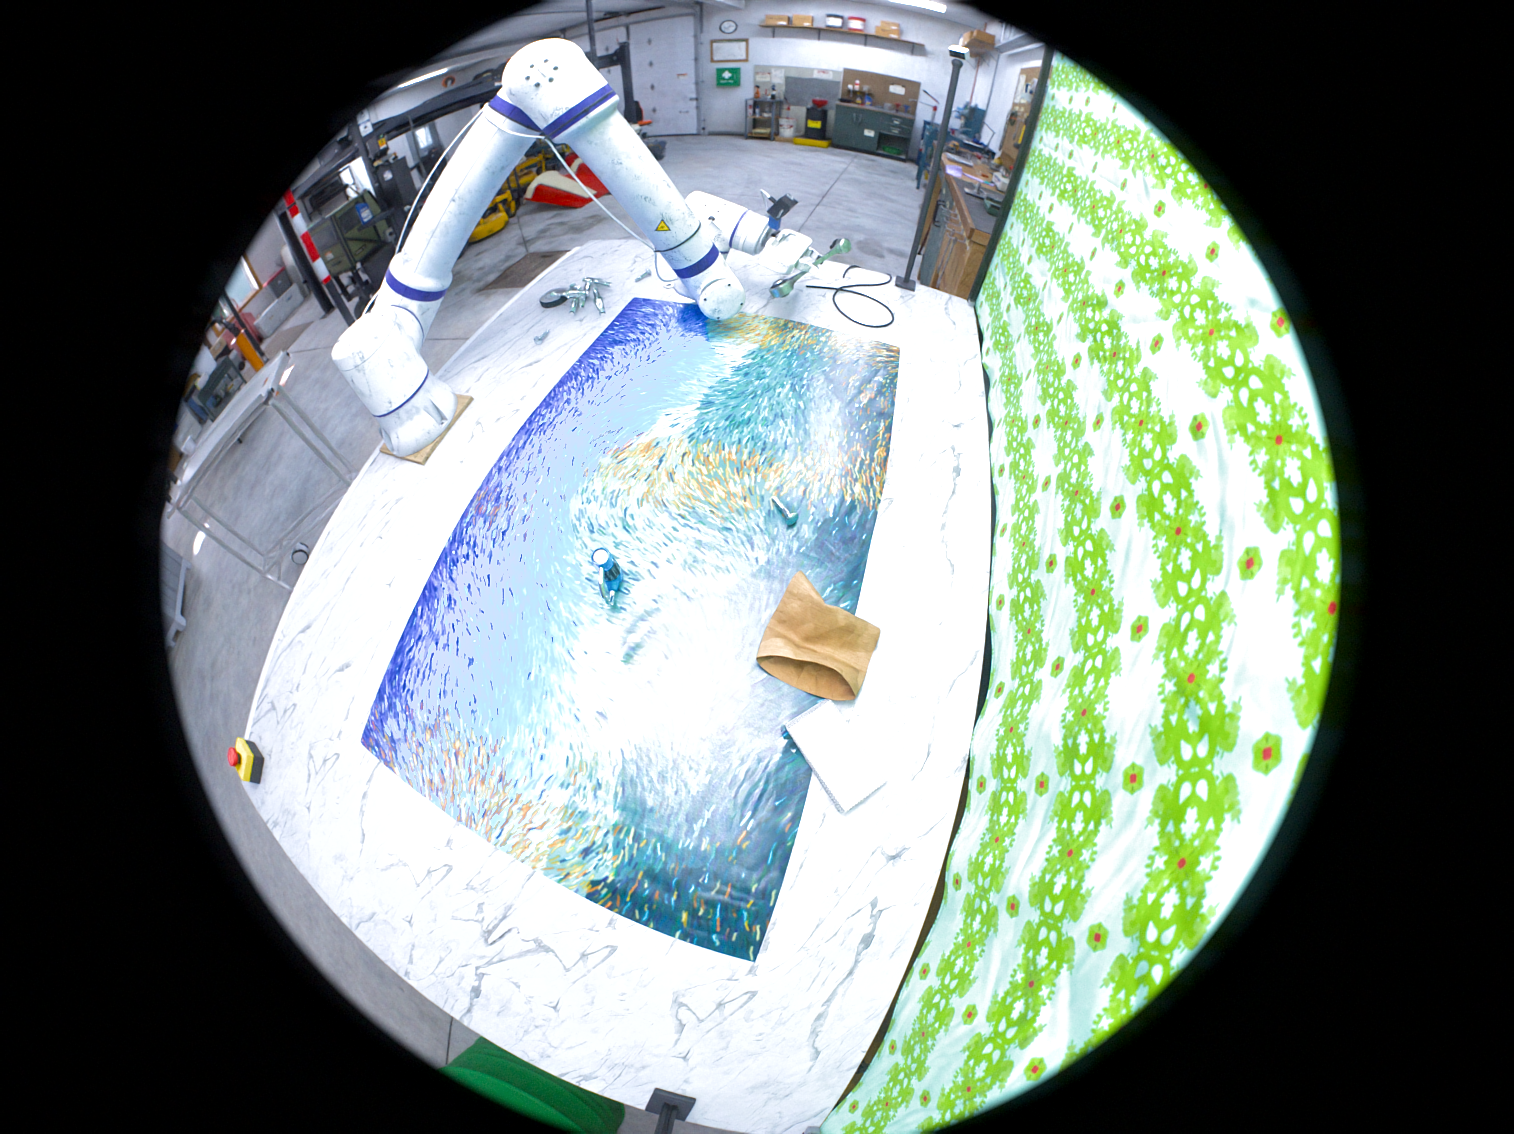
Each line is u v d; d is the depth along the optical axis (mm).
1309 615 86
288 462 1728
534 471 692
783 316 905
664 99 4675
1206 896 90
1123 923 143
